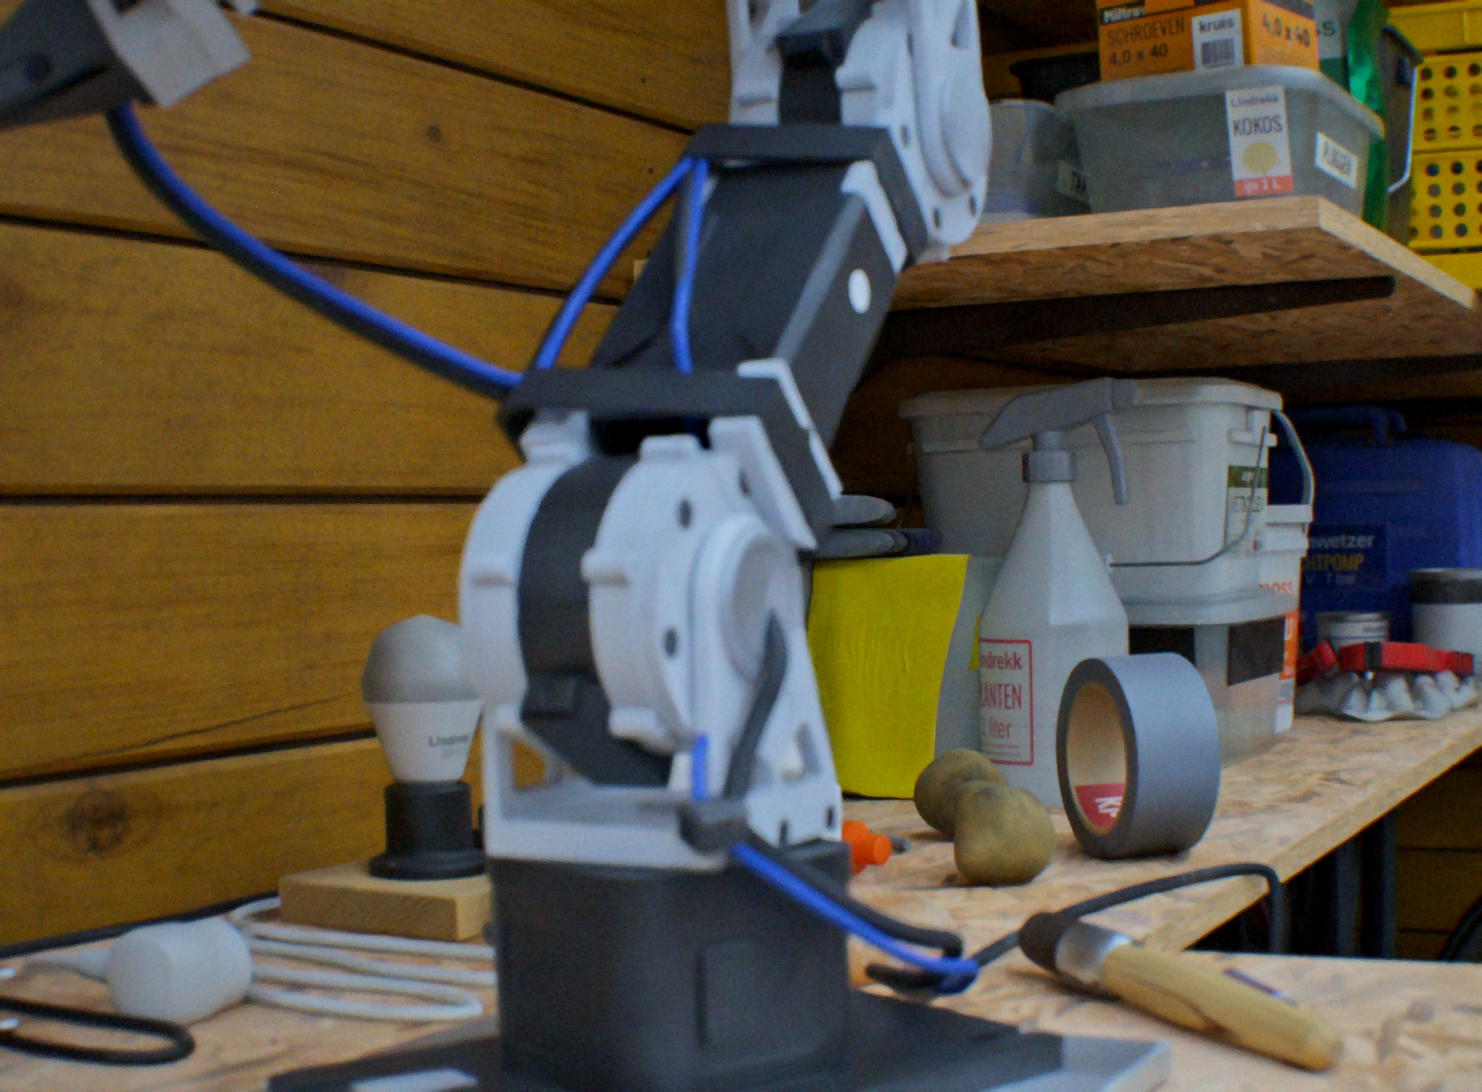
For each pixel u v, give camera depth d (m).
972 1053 0.594
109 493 0.960
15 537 0.903
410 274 1.170
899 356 1.514
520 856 0.577
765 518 0.585
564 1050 0.568
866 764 1.356
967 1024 0.630
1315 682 1.853
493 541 0.563
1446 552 2.129
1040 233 1.189
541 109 1.270
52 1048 0.689
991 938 0.880
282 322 1.063
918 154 0.690
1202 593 1.434
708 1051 0.553
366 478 1.120
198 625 1.004
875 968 0.696
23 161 0.909
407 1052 0.613
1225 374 2.112
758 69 0.705
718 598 0.548
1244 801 1.273
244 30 1.038
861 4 0.704
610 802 0.614
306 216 1.080
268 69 1.054
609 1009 0.549
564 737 0.557
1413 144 1.588
